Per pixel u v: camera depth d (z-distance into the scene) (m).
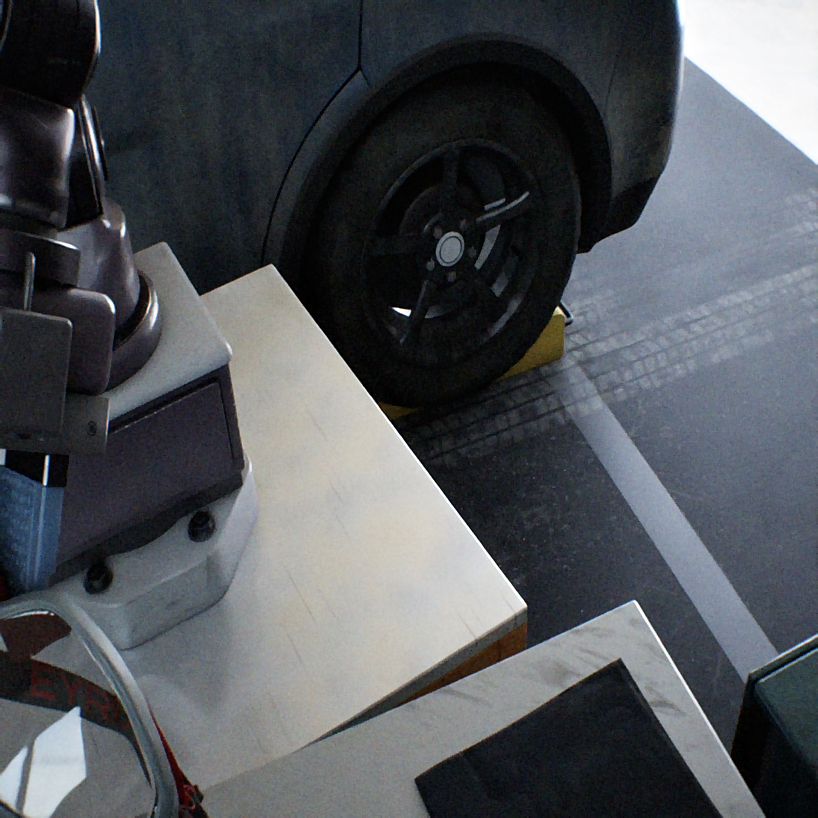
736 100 3.079
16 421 0.350
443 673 0.829
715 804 0.557
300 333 1.127
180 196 1.721
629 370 2.242
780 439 2.063
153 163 1.677
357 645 0.838
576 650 0.637
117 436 0.795
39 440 0.380
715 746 0.582
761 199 2.685
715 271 2.473
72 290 0.387
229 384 0.837
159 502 0.845
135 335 0.792
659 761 0.575
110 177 1.663
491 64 1.962
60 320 0.360
